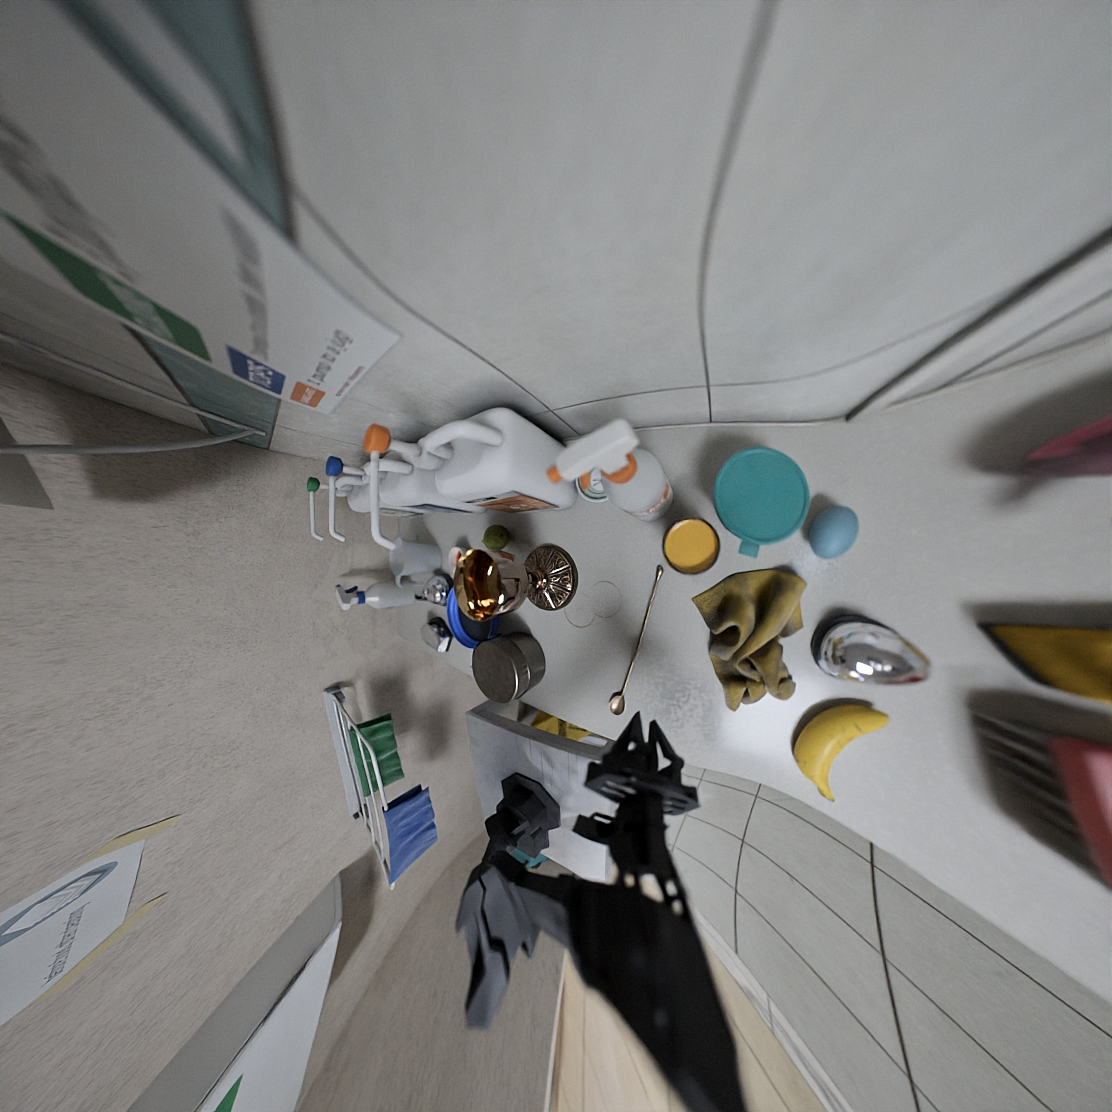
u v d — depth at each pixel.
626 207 0.126
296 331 0.214
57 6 0.131
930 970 0.803
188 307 0.218
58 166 0.171
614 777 0.218
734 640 0.343
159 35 0.124
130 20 0.125
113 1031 0.558
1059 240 0.166
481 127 0.114
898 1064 0.873
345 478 0.550
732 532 0.306
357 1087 0.856
